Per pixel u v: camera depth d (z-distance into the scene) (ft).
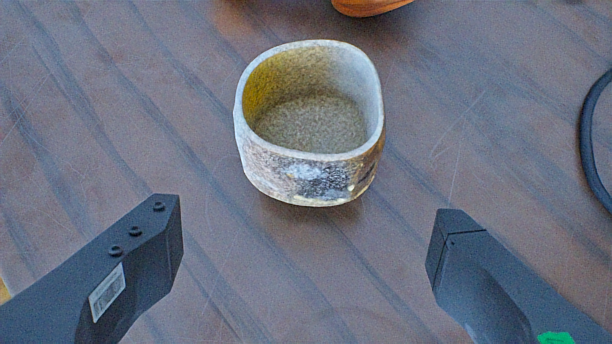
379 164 0.862
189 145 0.874
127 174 0.843
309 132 0.850
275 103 0.830
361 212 0.816
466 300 0.487
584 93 0.951
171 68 0.961
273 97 0.813
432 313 0.736
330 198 0.729
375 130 0.664
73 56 0.972
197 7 1.046
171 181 0.838
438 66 0.977
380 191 0.836
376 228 0.802
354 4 0.951
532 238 0.799
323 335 0.717
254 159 0.681
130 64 0.964
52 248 0.774
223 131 0.890
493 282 0.447
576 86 0.959
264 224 0.802
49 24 1.014
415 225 0.806
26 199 0.815
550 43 1.015
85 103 0.915
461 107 0.928
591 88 0.944
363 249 0.784
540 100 0.940
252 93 0.748
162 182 0.836
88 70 0.955
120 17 1.027
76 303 0.385
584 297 0.752
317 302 0.741
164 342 0.708
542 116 0.921
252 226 0.800
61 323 0.367
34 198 0.817
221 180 0.840
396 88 0.947
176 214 0.523
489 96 0.942
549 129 0.907
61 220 0.798
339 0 0.956
